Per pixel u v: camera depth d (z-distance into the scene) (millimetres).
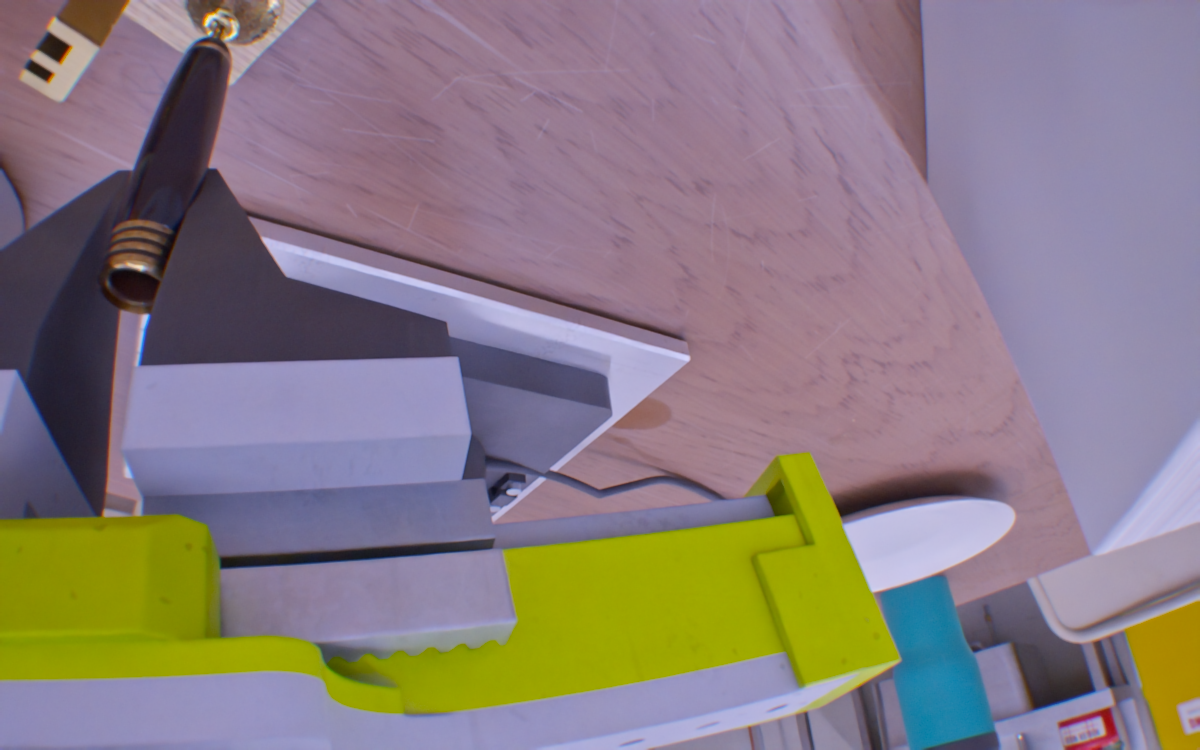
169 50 156
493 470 292
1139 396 114
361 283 221
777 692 82
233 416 75
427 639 70
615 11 166
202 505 78
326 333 89
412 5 158
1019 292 166
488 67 175
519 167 204
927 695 589
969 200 183
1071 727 1941
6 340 75
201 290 91
